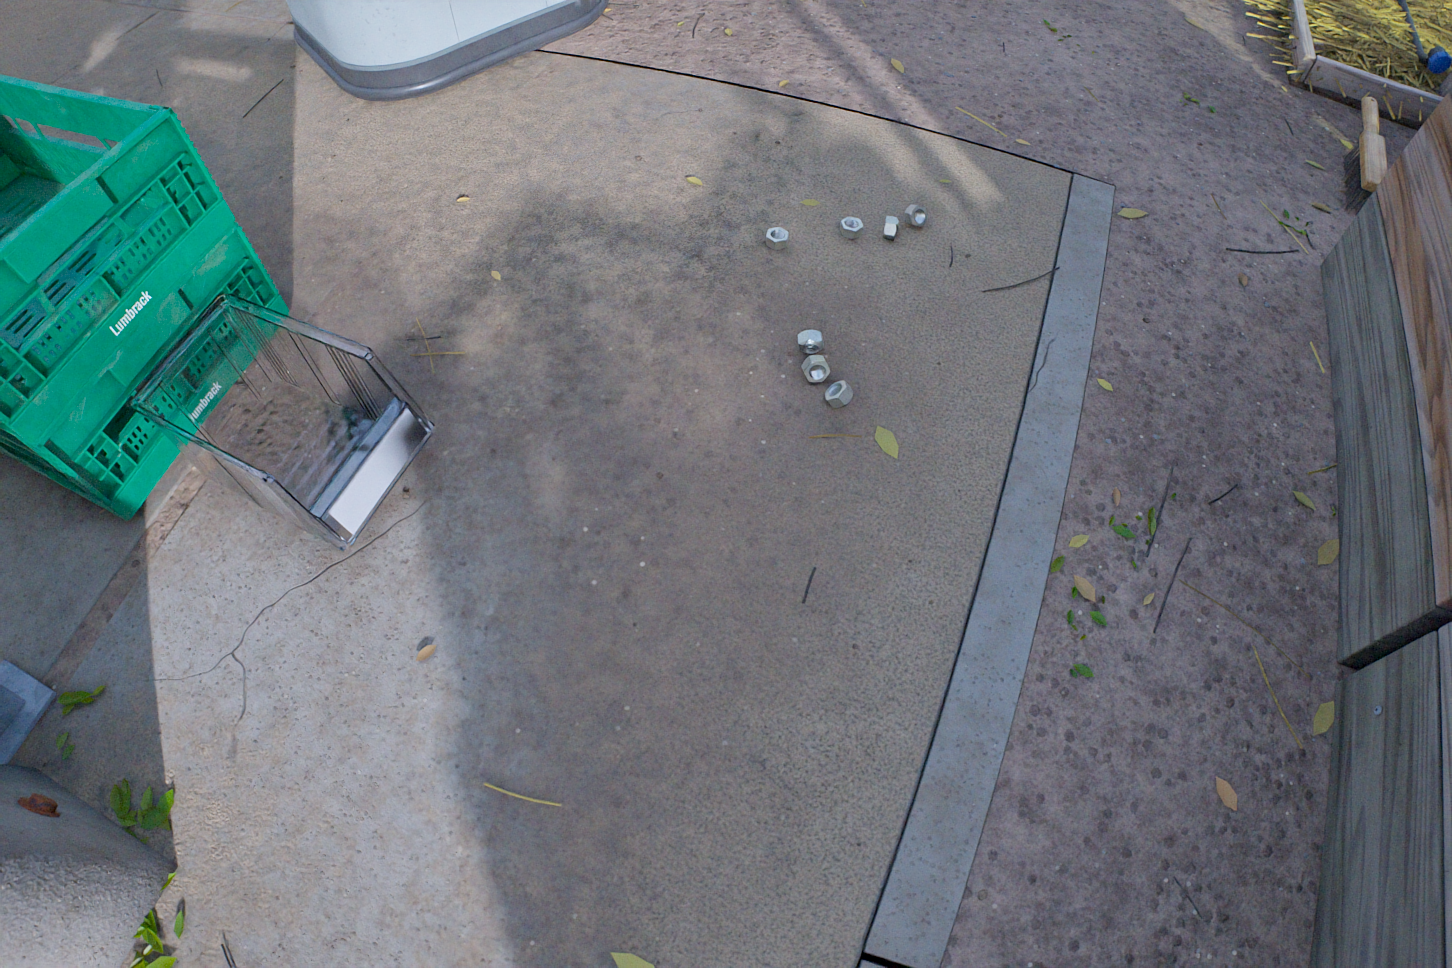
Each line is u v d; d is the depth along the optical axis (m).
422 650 0.662
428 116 1.056
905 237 0.930
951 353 0.841
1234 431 0.800
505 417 0.789
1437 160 0.700
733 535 0.727
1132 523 0.741
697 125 1.038
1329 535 0.738
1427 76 1.145
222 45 1.204
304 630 0.671
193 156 0.645
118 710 0.622
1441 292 0.647
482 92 1.085
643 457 0.767
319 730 0.626
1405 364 0.686
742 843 0.595
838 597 0.700
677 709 0.648
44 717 0.614
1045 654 0.674
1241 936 0.550
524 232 0.925
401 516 0.731
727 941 0.558
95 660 0.644
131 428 0.682
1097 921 0.562
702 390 0.808
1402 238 0.740
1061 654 0.675
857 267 0.902
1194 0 1.342
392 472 0.705
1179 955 0.546
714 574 0.709
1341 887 0.537
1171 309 0.887
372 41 0.989
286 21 1.243
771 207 0.951
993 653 0.673
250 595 0.685
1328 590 0.706
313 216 0.948
